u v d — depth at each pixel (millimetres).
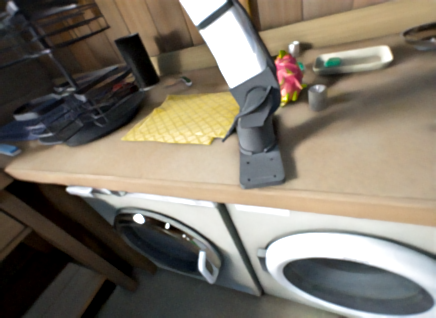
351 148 343
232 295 1035
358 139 354
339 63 557
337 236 473
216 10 248
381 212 273
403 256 426
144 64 850
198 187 371
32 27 552
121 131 642
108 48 1030
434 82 416
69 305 954
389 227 423
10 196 697
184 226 676
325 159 341
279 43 762
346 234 470
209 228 644
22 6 420
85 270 1070
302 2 684
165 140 516
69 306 951
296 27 713
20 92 1157
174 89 808
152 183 413
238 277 883
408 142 322
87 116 740
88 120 670
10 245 703
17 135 881
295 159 358
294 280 692
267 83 289
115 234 982
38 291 1052
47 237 795
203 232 679
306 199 302
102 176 479
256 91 290
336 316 877
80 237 1191
